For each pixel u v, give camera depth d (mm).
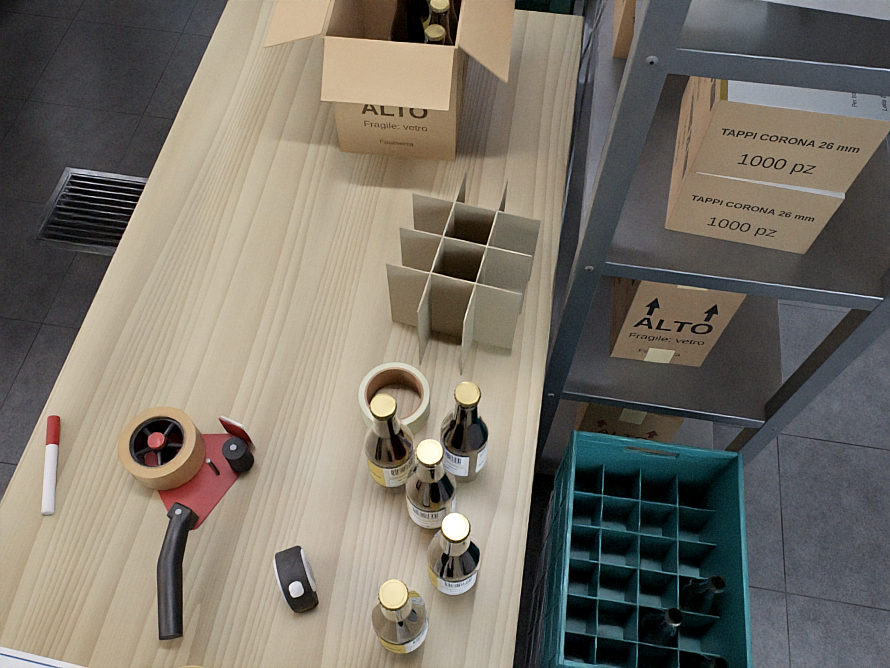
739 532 1318
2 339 2124
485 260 1062
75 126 2508
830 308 2162
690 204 1029
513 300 1023
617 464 1498
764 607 1773
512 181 1295
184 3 2799
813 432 1982
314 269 1209
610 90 1216
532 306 1175
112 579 980
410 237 1073
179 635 921
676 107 1197
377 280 1199
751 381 1433
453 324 1122
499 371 1121
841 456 1950
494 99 1387
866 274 1045
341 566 986
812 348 2101
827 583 1799
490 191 1284
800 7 769
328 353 1136
